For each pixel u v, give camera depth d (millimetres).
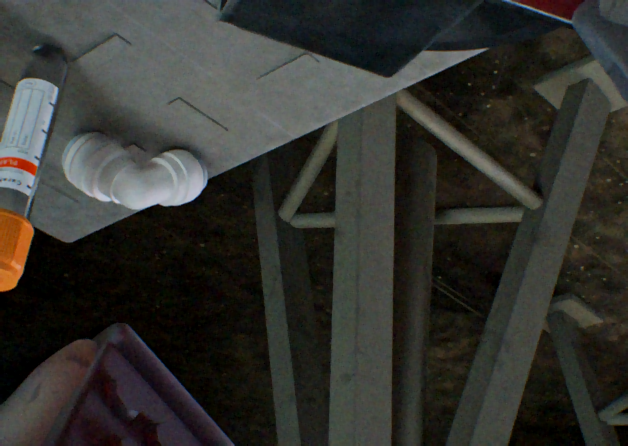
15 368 1906
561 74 1099
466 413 899
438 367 1734
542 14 199
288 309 998
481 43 287
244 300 1607
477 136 1214
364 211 831
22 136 326
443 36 289
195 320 1680
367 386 802
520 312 952
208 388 1902
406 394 864
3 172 319
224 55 344
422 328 904
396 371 870
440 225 1378
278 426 933
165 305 1646
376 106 861
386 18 272
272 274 1030
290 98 359
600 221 1334
